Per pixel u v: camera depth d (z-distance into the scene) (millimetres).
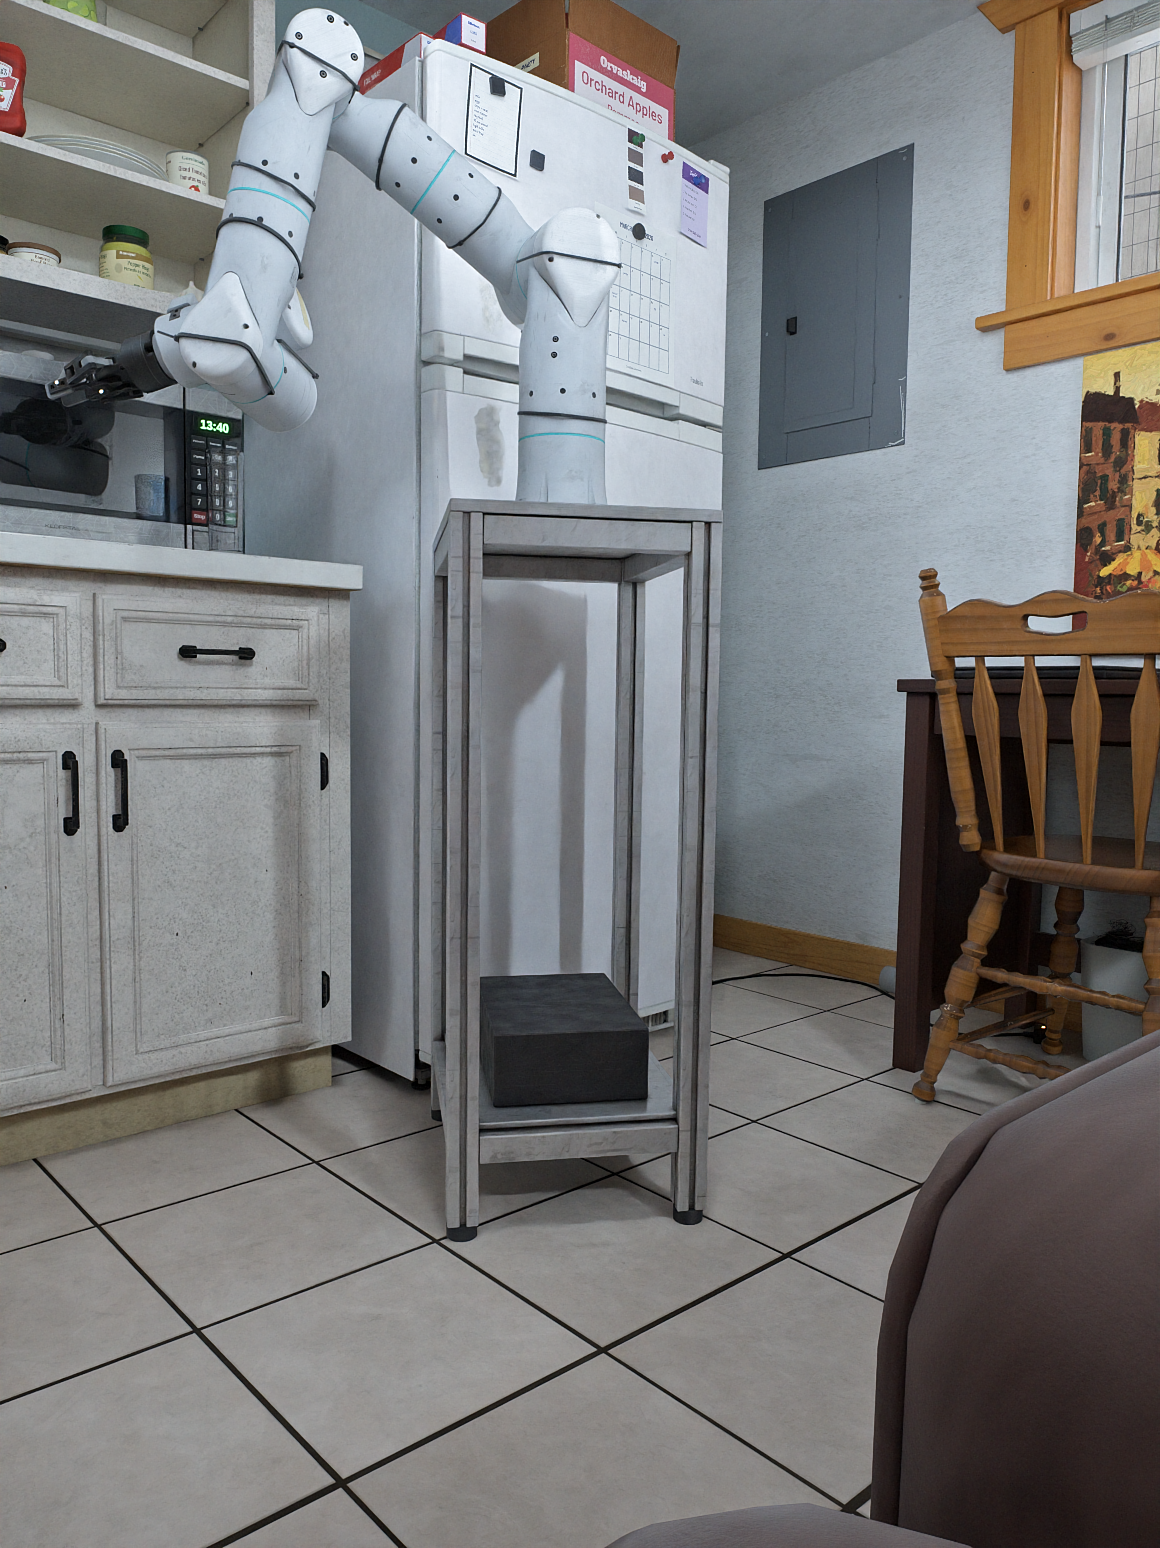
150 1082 1717
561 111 1915
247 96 2019
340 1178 1631
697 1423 1091
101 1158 1682
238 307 1362
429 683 1862
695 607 1430
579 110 1939
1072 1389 138
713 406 2243
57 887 1590
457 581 1373
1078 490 2330
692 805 1451
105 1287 1321
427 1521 955
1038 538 2420
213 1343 1213
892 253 2646
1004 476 2471
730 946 3107
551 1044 1518
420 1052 1932
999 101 2438
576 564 1814
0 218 2017
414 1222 1498
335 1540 932
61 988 1603
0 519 1663
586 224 1518
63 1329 1232
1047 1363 140
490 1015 1591
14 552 1498
